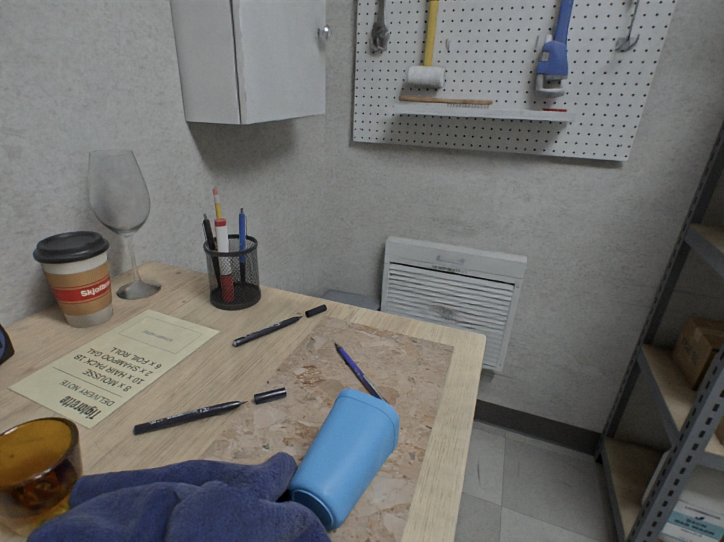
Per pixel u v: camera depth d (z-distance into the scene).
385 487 0.360
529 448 1.523
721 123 1.025
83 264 0.541
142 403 0.449
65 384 0.472
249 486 0.298
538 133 1.165
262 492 0.298
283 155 1.210
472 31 1.133
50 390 0.463
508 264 1.300
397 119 1.300
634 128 1.077
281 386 0.476
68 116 0.614
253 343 0.556
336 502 0.302
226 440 0.403
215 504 0.265
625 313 1.281
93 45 0.629
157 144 0.776
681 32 0.990
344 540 0.317
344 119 1.390
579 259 1.273
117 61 0.671
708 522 1.040
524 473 1.424
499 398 1.572
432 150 1.318
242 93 0.757
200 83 0.782
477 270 1.346
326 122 1.419
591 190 1.189
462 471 0.379
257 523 0.267
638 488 1.268
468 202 1.337
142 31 0.703
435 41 1.177
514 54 1.116
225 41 0.730
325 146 1.454
